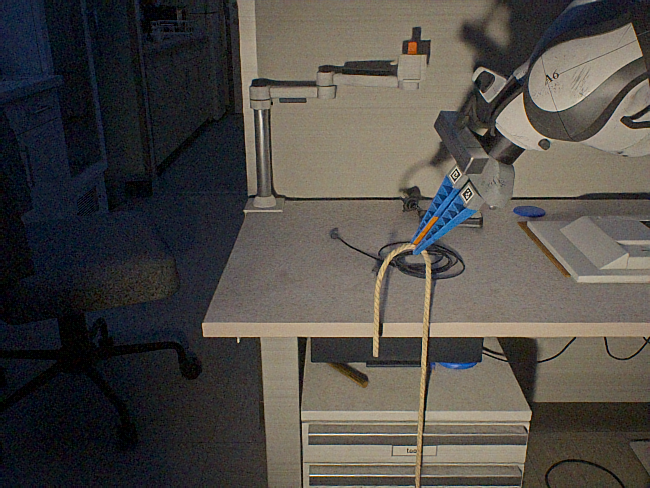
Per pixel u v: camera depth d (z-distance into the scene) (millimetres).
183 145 5527
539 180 1636
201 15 6225
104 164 3579
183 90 5279
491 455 1131
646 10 532
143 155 4121
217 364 2274
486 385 1174
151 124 4179
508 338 1805
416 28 1505
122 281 1705
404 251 1283
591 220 1308
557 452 1825
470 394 1148
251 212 1522
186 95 5385
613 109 566
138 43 3911
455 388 1166
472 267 1206
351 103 1570
